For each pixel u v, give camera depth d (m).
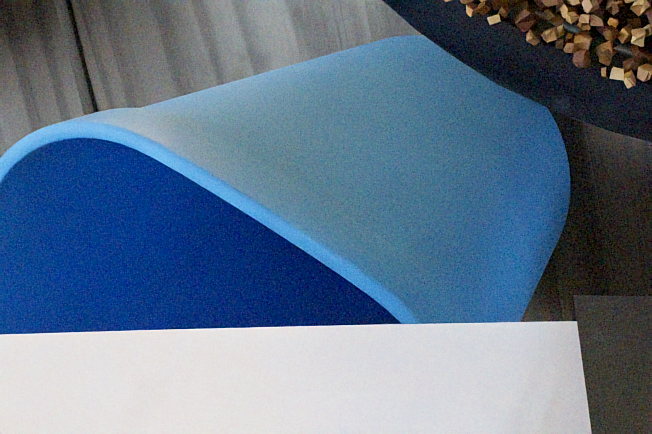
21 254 0.177
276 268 0.240
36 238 0.178
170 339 0.071
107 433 0.058
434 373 0.064
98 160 0.179
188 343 0.071
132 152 0.187
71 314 0.199
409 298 0.146
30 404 0.062
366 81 0.196
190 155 0.150
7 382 0.065
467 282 0.162
